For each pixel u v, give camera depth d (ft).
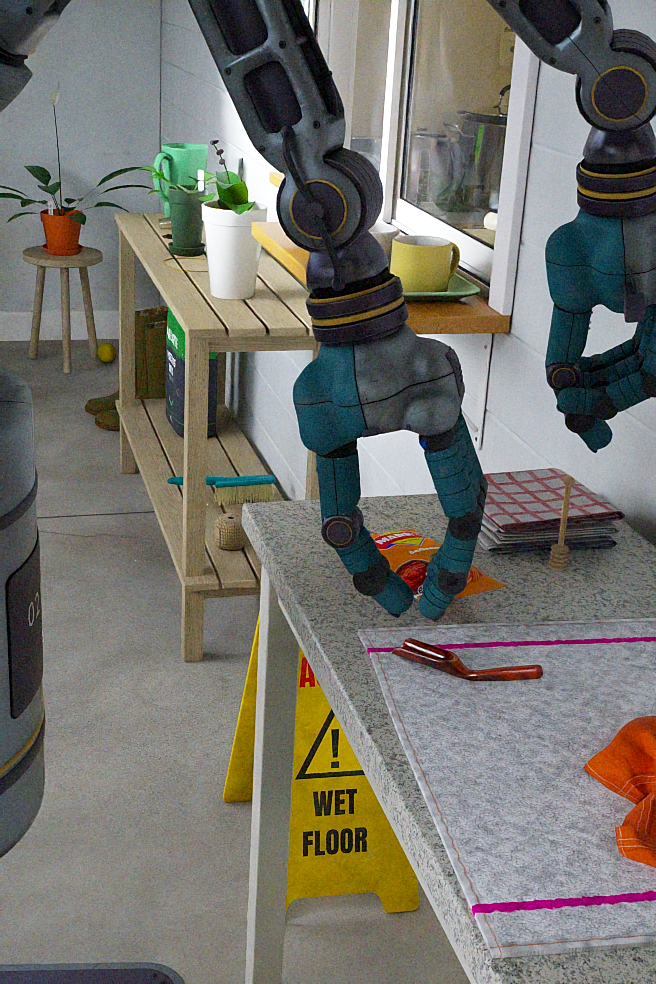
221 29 3.354
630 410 5.315
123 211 17.438
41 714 4.033
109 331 17.949
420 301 6.579
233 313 9.119
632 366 4.296
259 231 8.188
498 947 2.874
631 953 2.899
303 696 7.014
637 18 5.107
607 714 3.821
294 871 7.122
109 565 11.264
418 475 7.887
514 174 6.160
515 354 6.402
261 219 9.306
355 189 3.405
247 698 7.601
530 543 4.913
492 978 2.823
